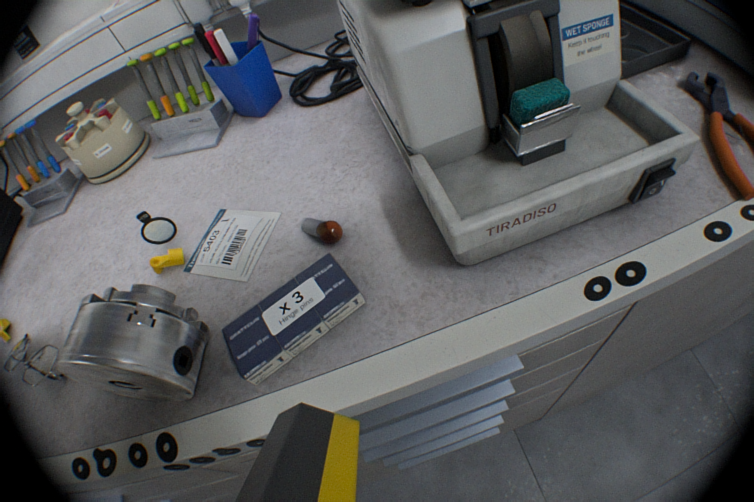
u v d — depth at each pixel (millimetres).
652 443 874
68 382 319
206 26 485
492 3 247
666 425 889
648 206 292
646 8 452
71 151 478
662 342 643
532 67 254
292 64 600
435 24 249
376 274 315
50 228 492
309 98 508
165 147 523
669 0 407
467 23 251
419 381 256
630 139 283
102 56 483
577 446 923
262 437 257
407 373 259
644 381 972
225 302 334
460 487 934
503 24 243
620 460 874
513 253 296
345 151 426
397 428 379
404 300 294
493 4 246
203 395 283
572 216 272
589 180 243
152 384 239
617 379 837
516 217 246
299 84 535
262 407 267
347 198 379
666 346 712
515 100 261
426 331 274
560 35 265
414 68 258
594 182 243
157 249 401
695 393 911
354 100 487
